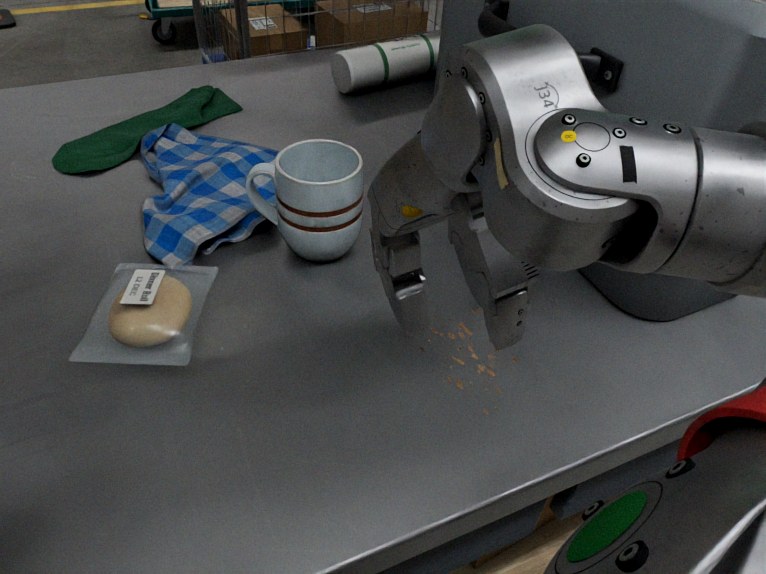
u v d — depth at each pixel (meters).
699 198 0.211
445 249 0.615
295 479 0.417
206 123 0.794
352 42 2.159
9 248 0.588
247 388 0.473
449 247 0.618
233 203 0.625
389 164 0.320
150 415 0.451
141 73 0.902
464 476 0.424
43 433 0.436
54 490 0.403
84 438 0.434
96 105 0.820
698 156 0.214
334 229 0.550
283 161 0.560
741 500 0.126
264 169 0.547
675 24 0.429
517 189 0.218
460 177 0.271
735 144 0.217
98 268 0.572
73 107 0.812
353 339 0.517
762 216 0.210
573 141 0.213
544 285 0.580
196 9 2.466
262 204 0.577
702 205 0.211
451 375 0.492
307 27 3.493
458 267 0.595
